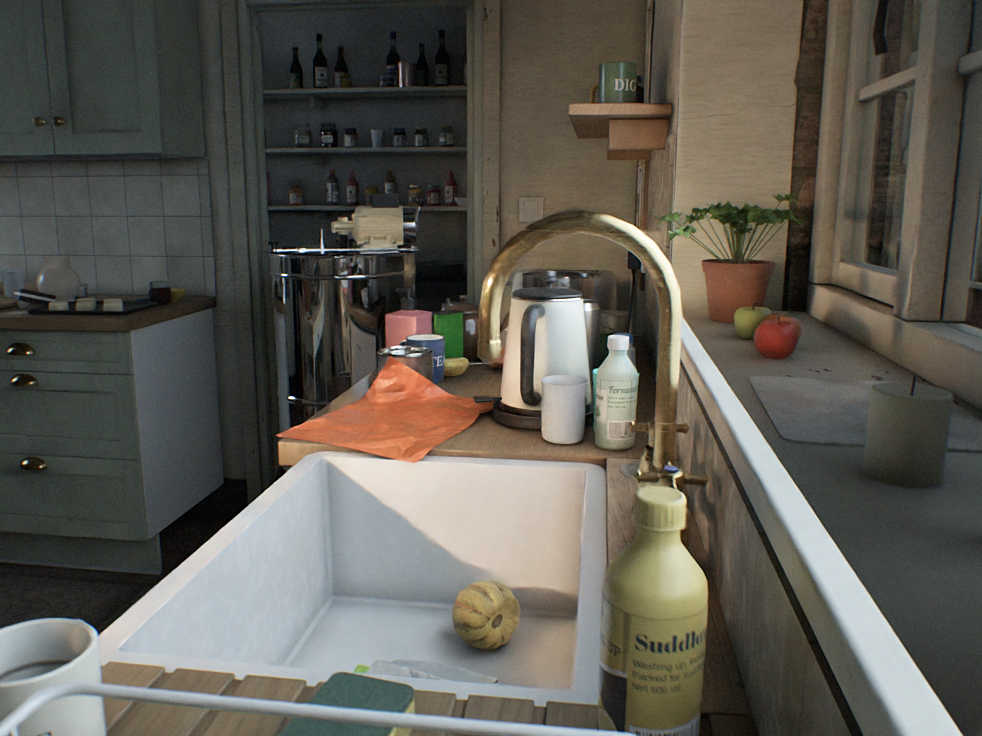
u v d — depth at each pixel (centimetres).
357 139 434.4
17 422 268.7
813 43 140.4
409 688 57.0
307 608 116.1
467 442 125.8
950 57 93.0
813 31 140.1
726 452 78.8
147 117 268.7
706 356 105.9
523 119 282.8
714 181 147.4
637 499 48.6
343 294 235.3
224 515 329.7
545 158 284.4
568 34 275.4
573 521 118.5
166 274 311.4
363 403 148.8
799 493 56.6
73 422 265.8
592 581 82.3
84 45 267.5
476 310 186.7
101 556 281.3
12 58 271.8
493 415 139.2
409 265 248.6
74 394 263.7
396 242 249.6
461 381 167.6
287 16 435.3
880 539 48.8
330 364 239.2
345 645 112.6
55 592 265.9
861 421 74.1
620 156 207.4
